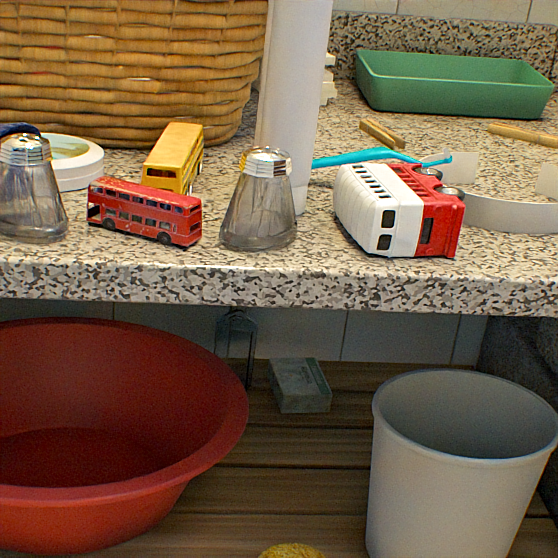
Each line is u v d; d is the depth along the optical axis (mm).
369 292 752
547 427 1017
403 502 984
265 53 809
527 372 1284
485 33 1226
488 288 758
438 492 955
